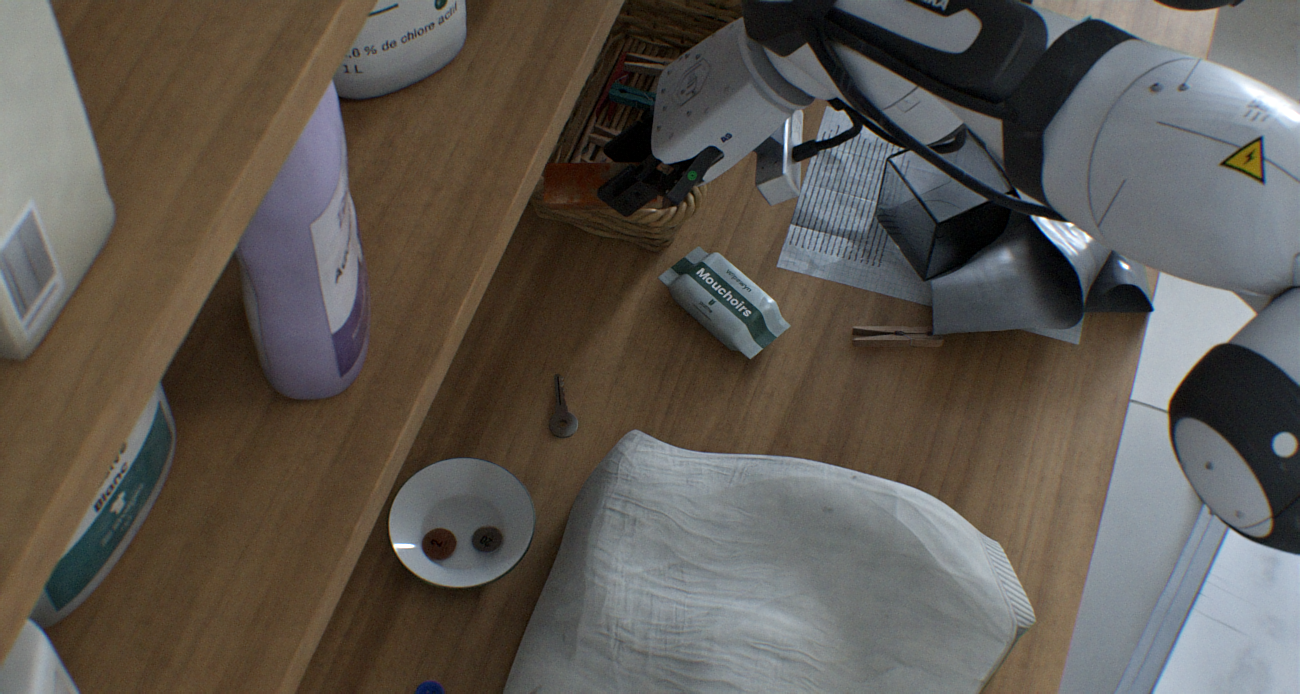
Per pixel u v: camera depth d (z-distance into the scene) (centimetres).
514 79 113.5
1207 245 90.2
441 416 147.0
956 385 149.6
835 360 150.6
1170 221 91.6
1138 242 94.7
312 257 90.3
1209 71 94.1
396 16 107.2
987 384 149.7
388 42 108.5
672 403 148.1
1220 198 88.8
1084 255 147.8
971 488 144.5
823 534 135.8
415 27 108.8
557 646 129.9
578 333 151.5
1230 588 150.5
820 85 128.8
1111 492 247.2
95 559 92.6
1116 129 94.6
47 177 61.4
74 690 84.7
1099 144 95.5
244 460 98.9
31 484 61.8
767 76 130.6
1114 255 152.4
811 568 135.5
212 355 102.4
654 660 129.6
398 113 111.9
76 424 63.1
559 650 129.7
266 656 92.9
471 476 142.3
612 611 130.2
